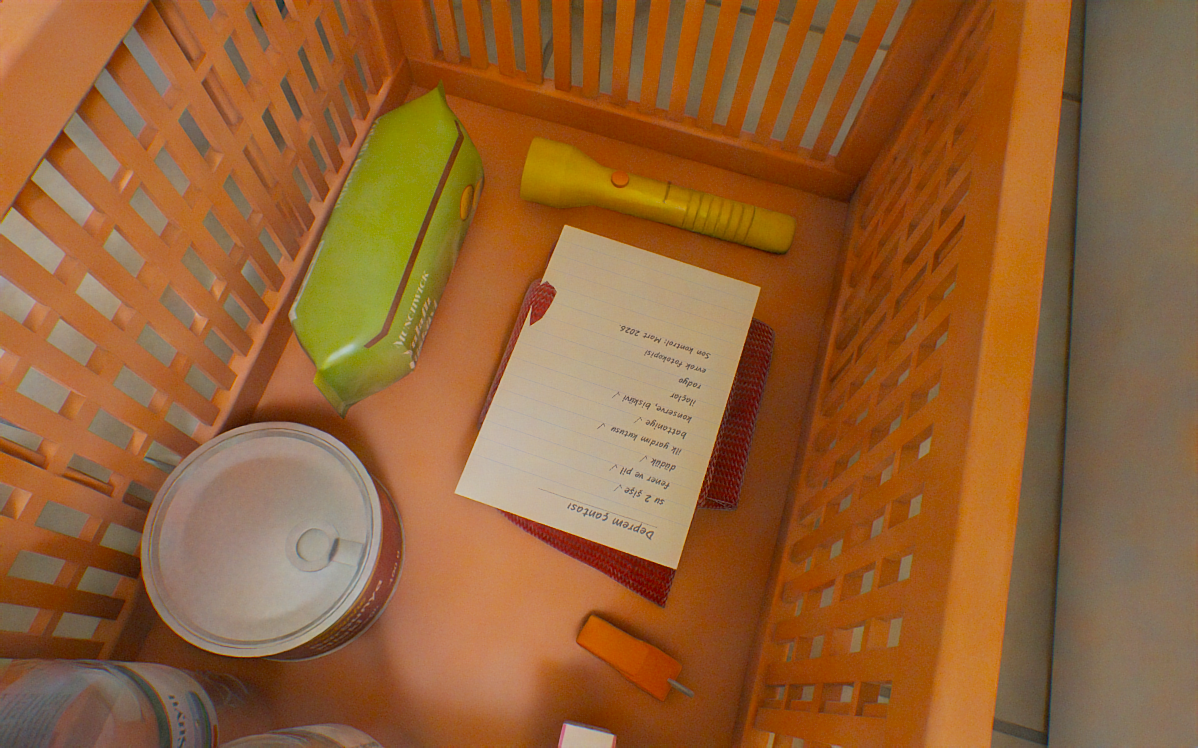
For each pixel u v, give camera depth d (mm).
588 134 505
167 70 300
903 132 403
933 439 224
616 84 463
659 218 467
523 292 464
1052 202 512
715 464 406
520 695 387
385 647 392
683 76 442
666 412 393
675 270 421
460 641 394
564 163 454
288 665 387
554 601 403
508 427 386
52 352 281
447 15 452
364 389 417
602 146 502
